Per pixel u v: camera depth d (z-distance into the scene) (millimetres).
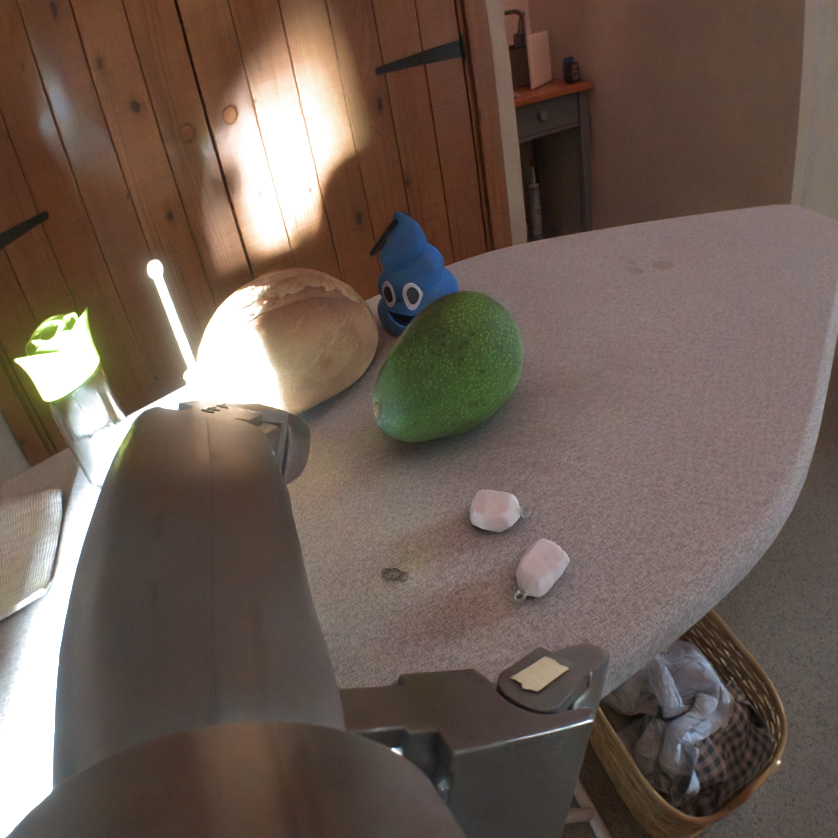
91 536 64
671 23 1315
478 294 290
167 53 997
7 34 830
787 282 354
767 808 749
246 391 321
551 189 2281
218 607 59
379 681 208
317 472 318
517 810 81
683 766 718
